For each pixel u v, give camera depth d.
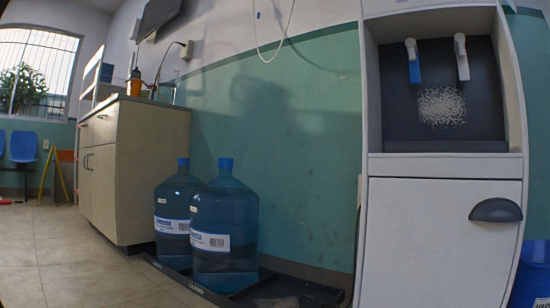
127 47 2.141
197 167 1.302
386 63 0.557
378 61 0.565
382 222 0.434
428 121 0.503
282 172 0.996
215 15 1.309
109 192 1.029
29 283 0.494
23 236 0.870
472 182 0.350
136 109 1.073
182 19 1.525
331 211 0.874
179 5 1.406
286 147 0.990
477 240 0.338
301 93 0.963
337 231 0.857
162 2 1.577
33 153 1.999
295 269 0.943
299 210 0.946
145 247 1.130
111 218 1.014
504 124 0.407
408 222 0.408
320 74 0.920
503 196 0.318
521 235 0.292
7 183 1.685
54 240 0.997
